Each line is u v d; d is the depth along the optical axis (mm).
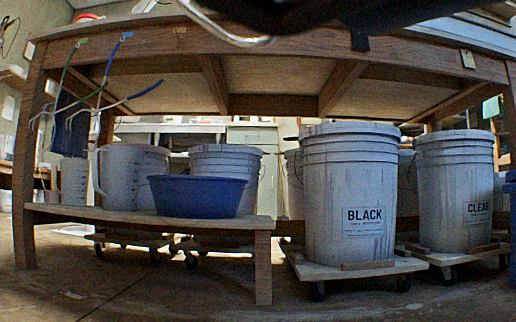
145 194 1123
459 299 642
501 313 487
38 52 715
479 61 890
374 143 803
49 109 2902
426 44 869
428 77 1039
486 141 853
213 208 790
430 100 1193
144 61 933
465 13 846
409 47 859
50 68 738
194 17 252
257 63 1108
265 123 2581
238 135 2559
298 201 1205
